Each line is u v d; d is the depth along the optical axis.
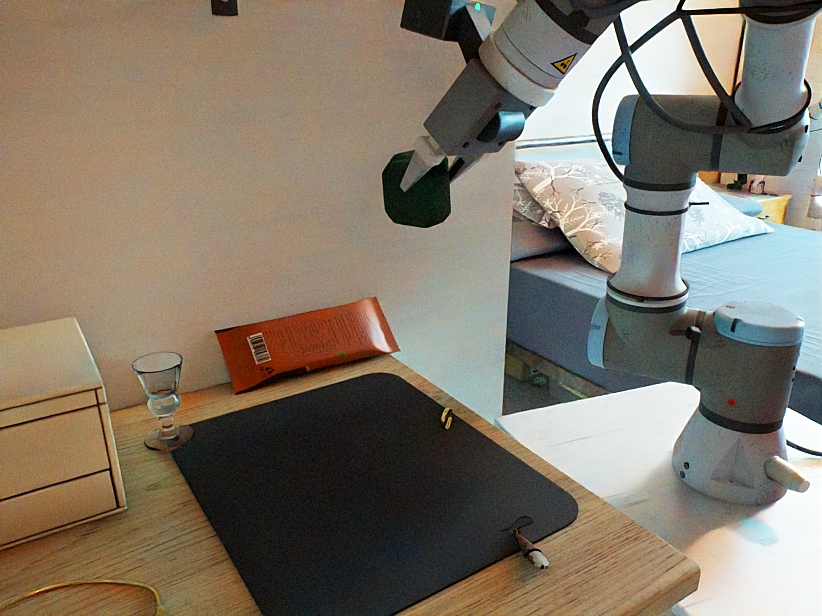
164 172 0.623
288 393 0.675
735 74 3.478
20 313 0.594
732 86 3.495
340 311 0.749
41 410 0.443
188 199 0.643
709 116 0.635
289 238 0.713
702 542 0.676
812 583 0.622
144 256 0.637
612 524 0.481
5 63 0.533
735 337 0.699
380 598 0.412
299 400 0.656
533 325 2.181
